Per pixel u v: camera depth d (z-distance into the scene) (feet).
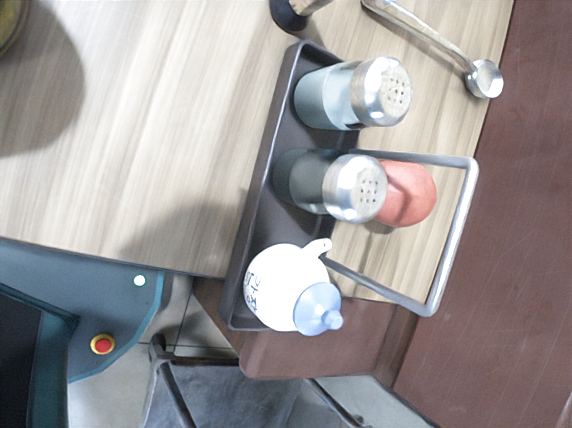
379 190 0.665
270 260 0.765
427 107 1.118
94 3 0.582
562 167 1.896
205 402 2.918
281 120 0.766
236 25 0.735
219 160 0.784
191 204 0.771
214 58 0.727
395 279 1.214
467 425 1.969
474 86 1.155
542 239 1.909
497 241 2.131
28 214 0.601
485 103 1.298
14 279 1.845
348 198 0.629
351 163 0.630
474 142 1.306
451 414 2.071
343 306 2.383
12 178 0.574
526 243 1.980
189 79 0.710
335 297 0.725
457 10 1.106
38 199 0.605
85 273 2.067
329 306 0.702
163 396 2.689
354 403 3.063
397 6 0.893
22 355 1.425
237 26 0.737
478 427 1.913
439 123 1.167
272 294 0.726
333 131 0.919
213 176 0.785
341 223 1.021
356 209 0.642
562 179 1.884
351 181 0.623
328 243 0.714
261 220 0.861
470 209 2.336
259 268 0.769
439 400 2.164
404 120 1.072
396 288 1.229
